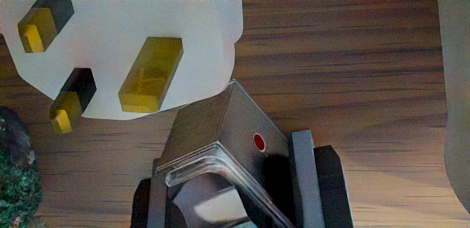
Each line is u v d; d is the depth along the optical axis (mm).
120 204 219
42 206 228
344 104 169
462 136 115
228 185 151
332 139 178
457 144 121
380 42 153
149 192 171
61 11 125
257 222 154
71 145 201
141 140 194
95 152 202
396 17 147
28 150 189
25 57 142
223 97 165
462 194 126
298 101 171
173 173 158
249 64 165
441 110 164
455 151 124
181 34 130
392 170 183
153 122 187
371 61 157
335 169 159
